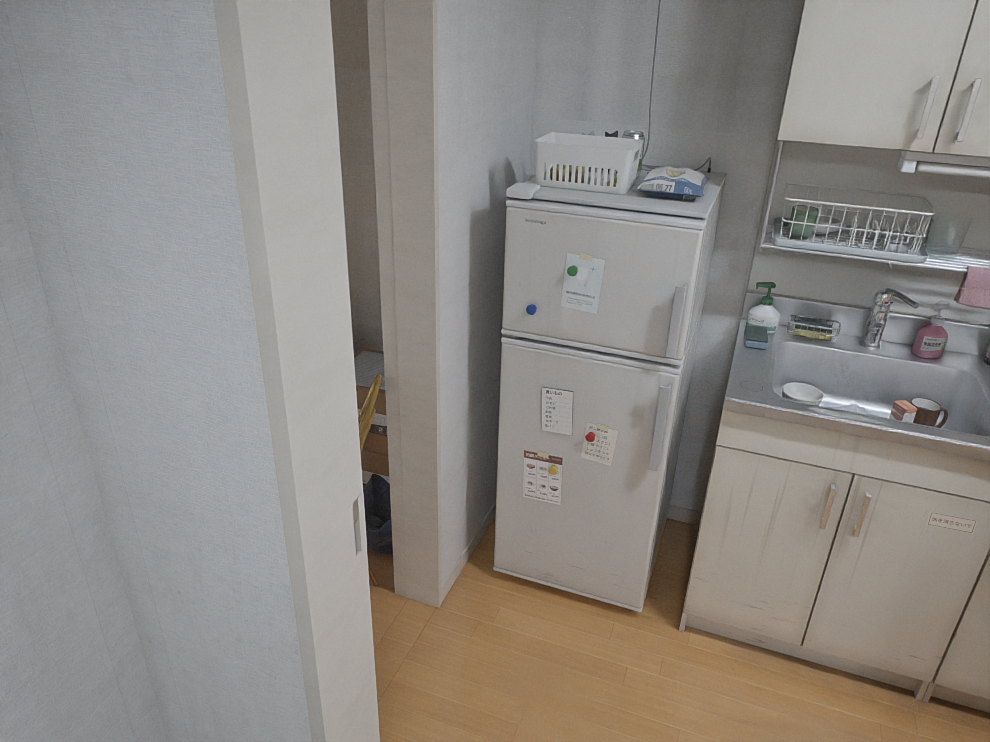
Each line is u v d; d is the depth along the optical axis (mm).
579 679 2089
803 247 1953
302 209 712
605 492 2124
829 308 2211
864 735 1951
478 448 2423
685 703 2026
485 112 1936
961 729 1976
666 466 2088
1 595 841
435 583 2278
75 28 655
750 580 2068
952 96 1599
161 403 829
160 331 780
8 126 734
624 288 1839
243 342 743
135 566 991
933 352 2077
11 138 740
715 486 1981
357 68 2458
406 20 1567
